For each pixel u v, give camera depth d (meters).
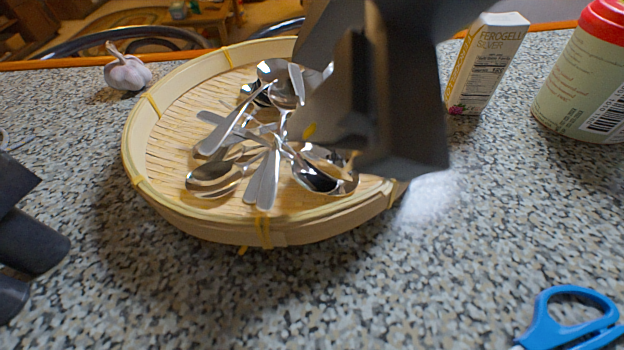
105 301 0.184
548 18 0.811
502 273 0.189
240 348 0.163
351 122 0.092
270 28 0.694
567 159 0.262
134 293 0.187
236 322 0.172
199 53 0.445
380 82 0.082
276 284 0.188
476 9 0.081
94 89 0.380
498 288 0.182
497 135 0.289
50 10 3.381
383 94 0.080
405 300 0.178
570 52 0.260
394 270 0.192
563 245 0.202
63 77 0.406
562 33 0.462
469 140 0.285
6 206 0.161
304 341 0.164
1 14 2.778
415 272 0.191
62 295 0.187
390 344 0.162
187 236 0.216
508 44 0.248
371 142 0.091
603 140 0.270
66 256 0.207
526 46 0.434
